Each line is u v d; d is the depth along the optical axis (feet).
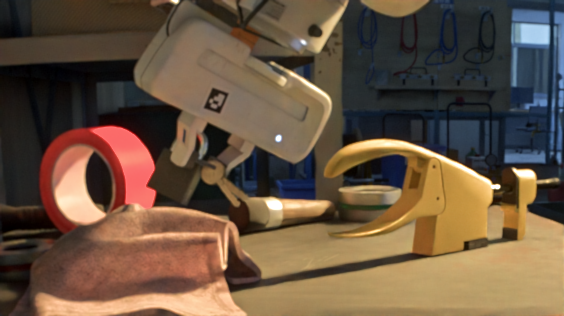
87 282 1.592
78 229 1.724
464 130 30.782
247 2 2.085
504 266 2.121
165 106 7.404
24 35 4.175
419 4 2.002
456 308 1.701
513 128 47.563
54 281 1.566
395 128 23.261
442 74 22.681
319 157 3.327
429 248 2.221
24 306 1.609
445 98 22.900
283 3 2.067
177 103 2.037
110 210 2.394
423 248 2.237
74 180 2.531
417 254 2.262
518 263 2.162
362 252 2.282
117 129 2.461
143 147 2.478
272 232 2.600
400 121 23.247
